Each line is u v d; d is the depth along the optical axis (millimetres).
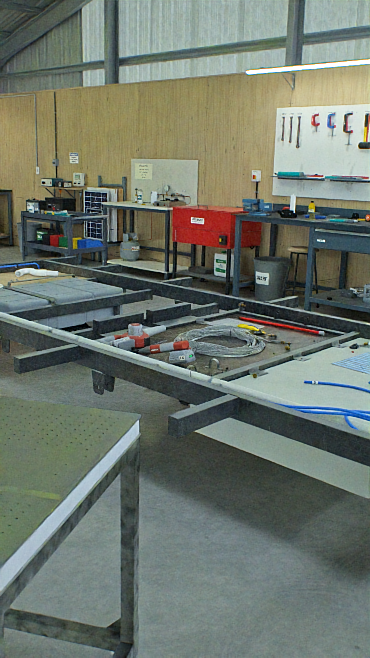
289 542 2632
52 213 7018
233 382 3059
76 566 2445
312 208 7050
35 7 9851
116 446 1614
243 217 6934
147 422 3803
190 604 2250
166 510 2851
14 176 10922
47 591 2300
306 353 3537
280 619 2187
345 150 6742
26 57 10597
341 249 6209
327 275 7165
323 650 2052
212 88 7824
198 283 8176
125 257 8824
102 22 9275
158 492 3004
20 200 10915
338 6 6848
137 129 8789
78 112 9554
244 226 7365
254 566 2470
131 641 1898
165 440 3564
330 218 6703
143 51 8829
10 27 10407
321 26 7014
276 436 2601
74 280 5195
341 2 6819
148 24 8698
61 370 4699
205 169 8097
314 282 7291
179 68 8448
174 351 3247
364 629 2149
